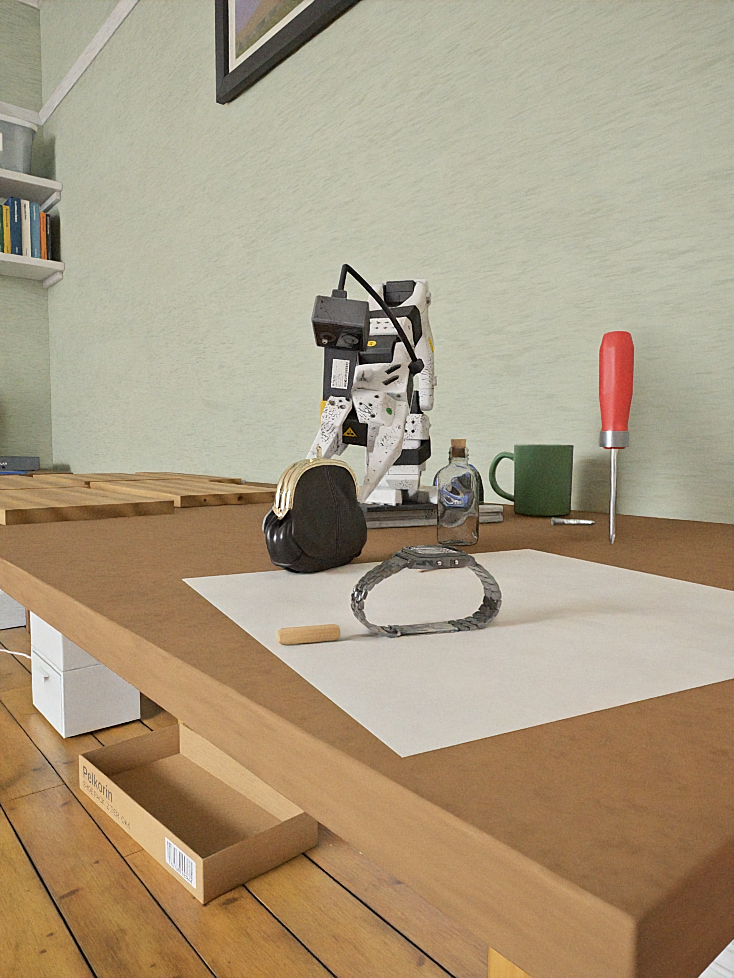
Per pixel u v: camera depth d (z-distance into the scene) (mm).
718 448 872
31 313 3075
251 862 1309
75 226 2778
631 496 966
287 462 1644
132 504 894
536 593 439
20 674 2468
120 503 884
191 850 1263
